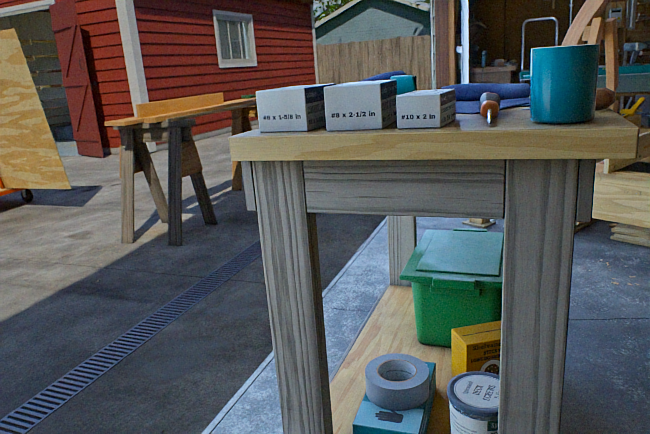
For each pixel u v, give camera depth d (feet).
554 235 2.217
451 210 2.352
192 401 5.108
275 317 2.894
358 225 10.345
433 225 9.980
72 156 24.247
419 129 2.277
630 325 5.849
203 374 5.564
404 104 2.305
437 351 4.229
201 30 26.240
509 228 2.279
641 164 13.719
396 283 5.545
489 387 2.982
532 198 2.207
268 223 2.731
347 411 3.577
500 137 2.090
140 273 8.655
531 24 18.301
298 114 2.507
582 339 5.652
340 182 2.512
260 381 5.361
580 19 9.590
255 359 5.783
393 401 3.189
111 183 16.777
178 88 24.713
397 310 4.987
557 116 2.095
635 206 7.401
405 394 3.169
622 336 5.641
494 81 15.177
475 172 2.263
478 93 3.306
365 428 3.091
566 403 4.641
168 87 24.029
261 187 2.683
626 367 5.086
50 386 5.517
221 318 6.826
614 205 7.638
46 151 12.847
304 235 2.672
